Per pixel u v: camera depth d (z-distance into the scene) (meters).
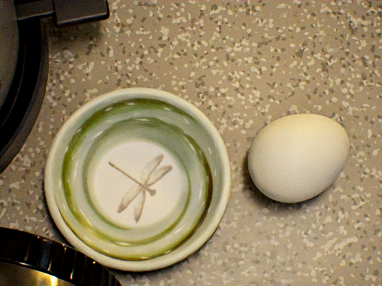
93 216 0.518
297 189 0.498
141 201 0.522
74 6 0.514
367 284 0.522
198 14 0.558
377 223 0.531
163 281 0.520
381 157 0.540
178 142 0.529
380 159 0.540
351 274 0.523
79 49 0.551
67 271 0.426
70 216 0.511
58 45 0.551
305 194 0.502
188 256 0.502
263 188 0.505
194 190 0.523
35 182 0.532
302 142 0.495
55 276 0.423
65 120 0.541
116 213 0.520
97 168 0.526
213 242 0.526
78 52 0.551
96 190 0.523
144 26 0.555
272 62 0.552
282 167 0.494
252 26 0.557
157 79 0.548
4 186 0.531
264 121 0.543
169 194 0.523
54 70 0.548
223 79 0.549
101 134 0.528
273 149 0.496
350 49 0.555
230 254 0.525
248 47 0.554
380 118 0.545
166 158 0.528
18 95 0.527
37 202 0.529
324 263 0.525
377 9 0.562
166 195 0.523
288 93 0.548
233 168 0.536
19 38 0.517
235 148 0.539
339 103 0.547
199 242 0.502
